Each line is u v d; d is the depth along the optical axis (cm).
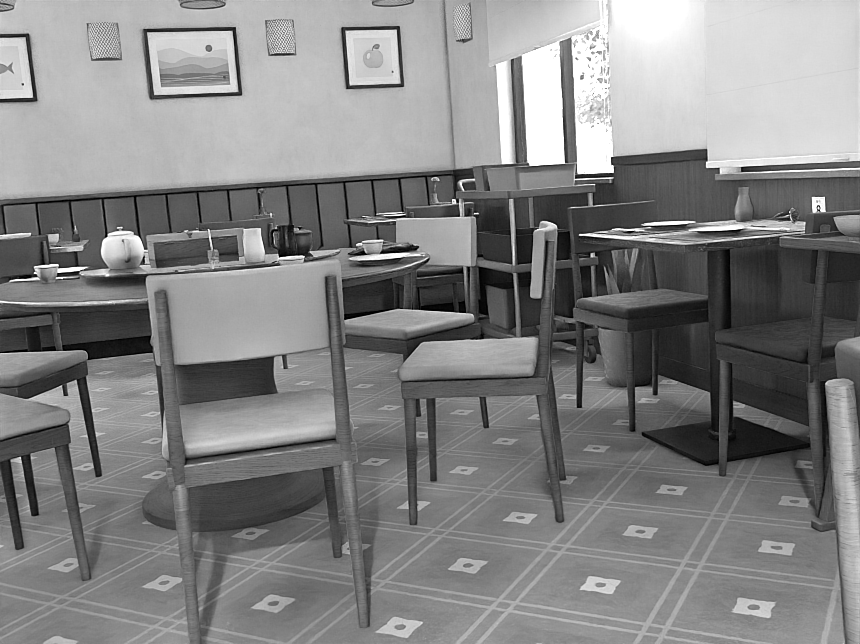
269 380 298.3
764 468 301.4
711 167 379.9
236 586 239.2
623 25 441.1
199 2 561.7
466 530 266.2
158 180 634.6
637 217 389.5
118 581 247.3
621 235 323.1
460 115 671.6
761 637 196.3
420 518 278.0
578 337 384.8
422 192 680.3
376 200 670.5
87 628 221.4
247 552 261.0
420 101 681.9
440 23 679.0
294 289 197.3
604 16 451.2
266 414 221.5
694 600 214.7
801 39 322.8
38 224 607.3
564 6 490.3
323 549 259.5
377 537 265.5
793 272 344.7
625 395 408.1
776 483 287.0
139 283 267.3
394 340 337.2
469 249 357.4
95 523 292.6
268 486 292.6
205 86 635.0
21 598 240.8
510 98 602.5
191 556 201.3
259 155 652.5
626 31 439.1
